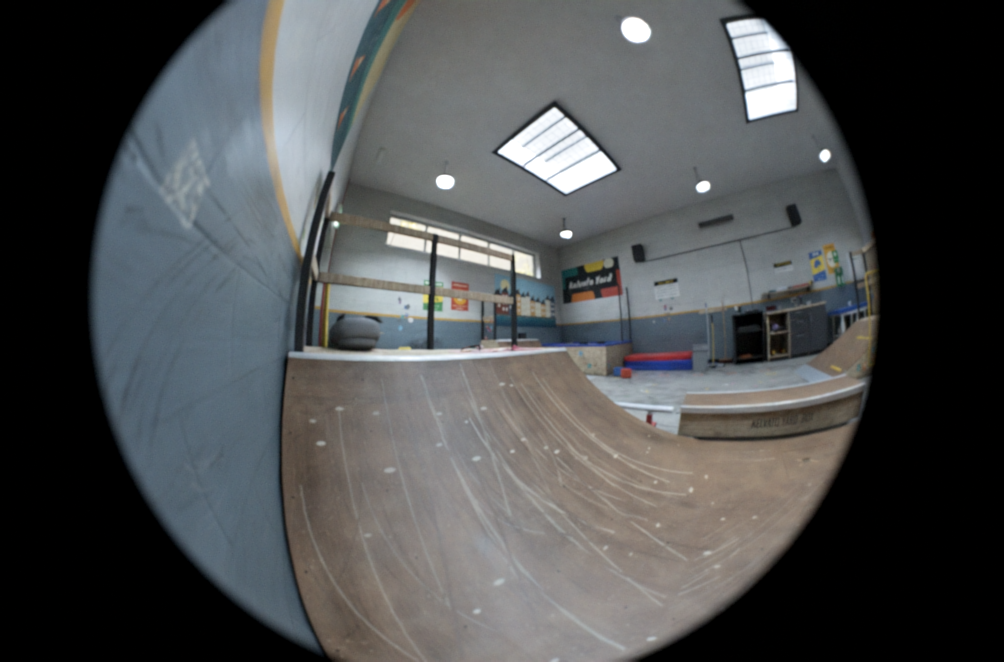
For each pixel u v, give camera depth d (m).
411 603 0.179
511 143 3.376
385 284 1.550
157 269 0.067
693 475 0.553
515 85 1.958
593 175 3.617
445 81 1.894
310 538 0.252
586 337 5.959
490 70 1.761
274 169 0.341
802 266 1.502
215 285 0.203
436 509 0.493
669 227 4.241
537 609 0.180
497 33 1.281
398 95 2.011
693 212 3.712
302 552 0.200
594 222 5.254
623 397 2.349
